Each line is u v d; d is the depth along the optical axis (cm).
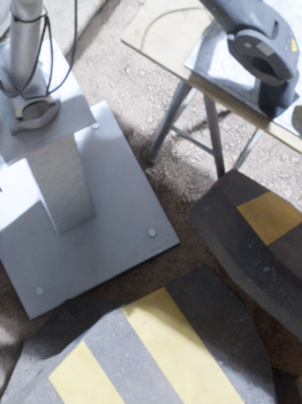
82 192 228.6
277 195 241.0
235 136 258.8
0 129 178.8
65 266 250.2
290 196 255.0
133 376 215.1
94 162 256.3
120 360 215.9
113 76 263.0
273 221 221.5
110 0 267.9
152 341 216.7
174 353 216.0
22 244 251.6
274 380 224.4
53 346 236.8
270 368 218.4
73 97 180.0
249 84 176.7
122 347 216.5
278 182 255.8
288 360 245.5
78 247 251.3
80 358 216.0
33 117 169.5
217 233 211.3
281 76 164.4
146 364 215.6
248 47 160.4
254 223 211.2
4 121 179.1
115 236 251.8
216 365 215.3
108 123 258.6
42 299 248.4
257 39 158.8
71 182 217.8
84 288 248.9
